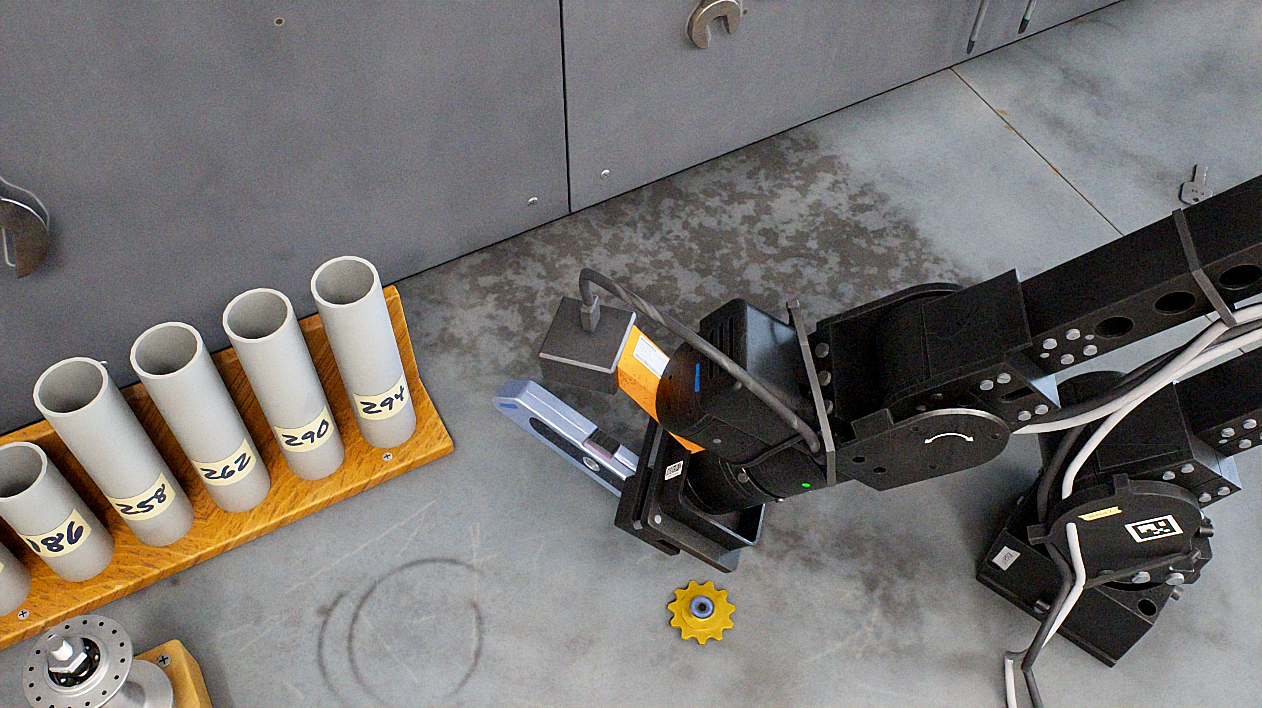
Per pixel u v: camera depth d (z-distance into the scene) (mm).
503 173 824
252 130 689
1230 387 565
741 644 715
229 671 702
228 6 620
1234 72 1029
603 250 900
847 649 714
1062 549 622
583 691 697
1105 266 500
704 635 714
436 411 801
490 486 778
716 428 565
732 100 889
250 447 720
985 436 531
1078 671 708
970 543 757
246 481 729
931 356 528
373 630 718
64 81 606
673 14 788
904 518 767
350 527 759
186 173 689
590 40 769
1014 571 711
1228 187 947
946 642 718
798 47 880
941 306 539
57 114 618
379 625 720
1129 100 1006
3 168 627
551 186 860
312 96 692
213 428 674
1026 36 1059
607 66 795
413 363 795
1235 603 735
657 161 900
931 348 531
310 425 716
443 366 835
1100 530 602
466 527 760
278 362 657
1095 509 584
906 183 946
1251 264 464
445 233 842
